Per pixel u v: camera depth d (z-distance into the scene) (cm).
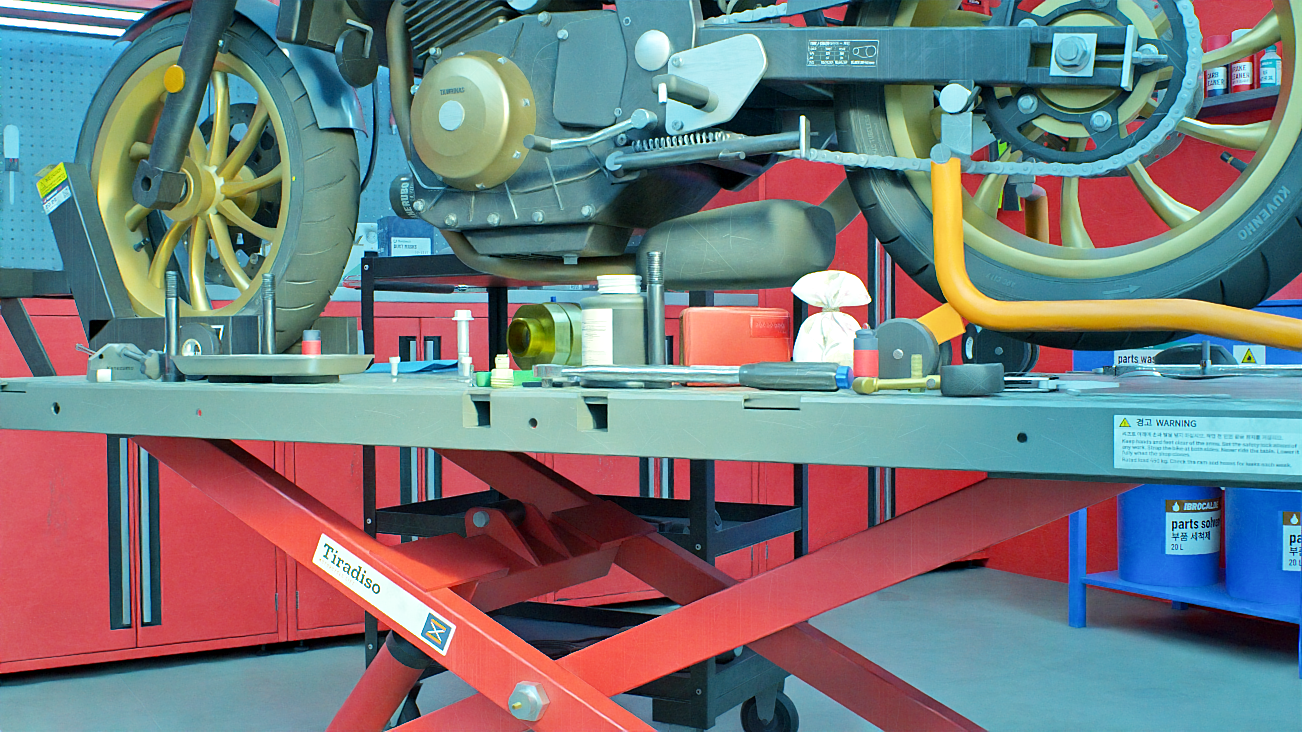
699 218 169.9
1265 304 323.9
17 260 354.9
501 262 192.2
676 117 158.8
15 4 331.5
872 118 155.2
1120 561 374.7
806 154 147.3
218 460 180.1
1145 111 146.2
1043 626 380.7
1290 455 108.7
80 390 179.5
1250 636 364.7
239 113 222.1
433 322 368.4
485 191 175.9
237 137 384.3
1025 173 144.0
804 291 142.7
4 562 313.5
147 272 224.1
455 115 170.8
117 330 212.3
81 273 216.2
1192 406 112.4
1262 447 109.7
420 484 367.2
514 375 157.7
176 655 349.5
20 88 356.4
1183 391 131.1
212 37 200.5
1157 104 146.0
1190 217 144.6
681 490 410.9
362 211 404.0
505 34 174.1
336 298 353.7
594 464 395.1
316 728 283.2
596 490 395.6
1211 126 143.5
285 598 348.4
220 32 201.3
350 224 204.4
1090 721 285.1
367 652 264.2
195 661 342.9
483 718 168.2
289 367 165.8
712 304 228.9
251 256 221.2
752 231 165.4
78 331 321.2
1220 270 137.0
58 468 319.4
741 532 240.9
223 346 201.0
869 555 143.2
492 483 225.8
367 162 404.5
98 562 324.4
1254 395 120.9
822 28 151.8
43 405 183.3
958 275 136.2
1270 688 309.9
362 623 359.5
